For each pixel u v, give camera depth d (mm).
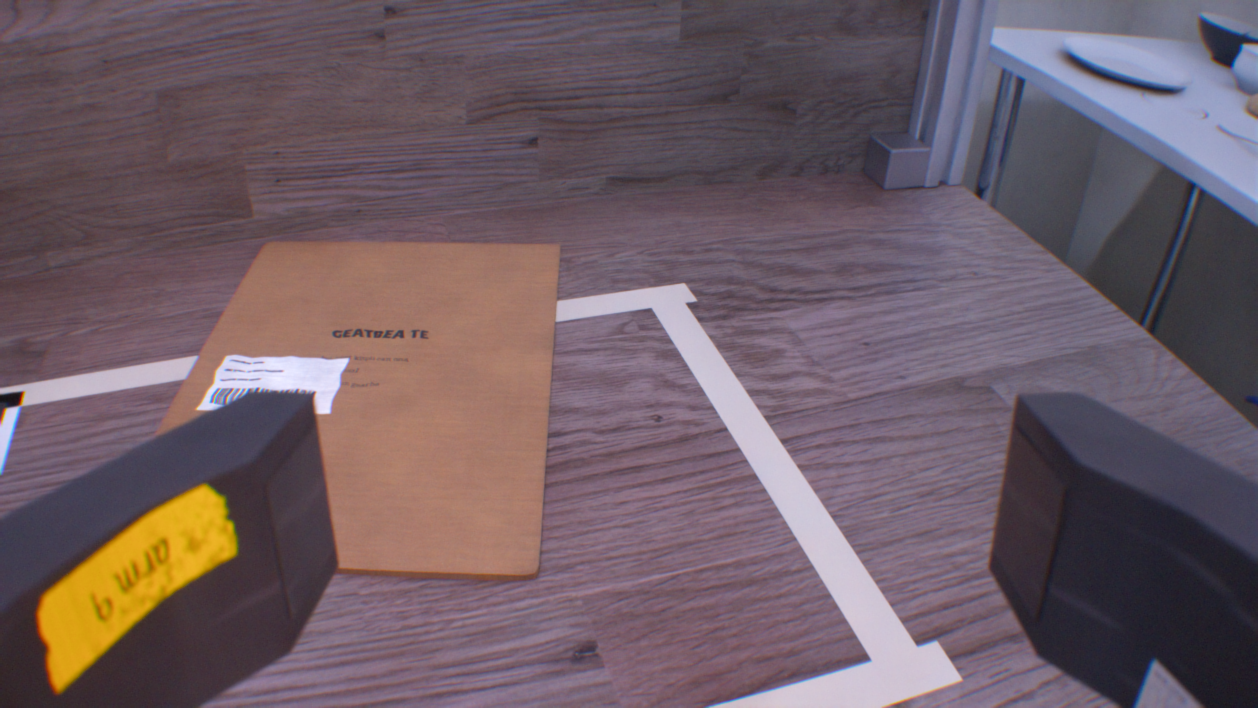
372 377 508
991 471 469
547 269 612
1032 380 538
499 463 456
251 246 634
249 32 560
